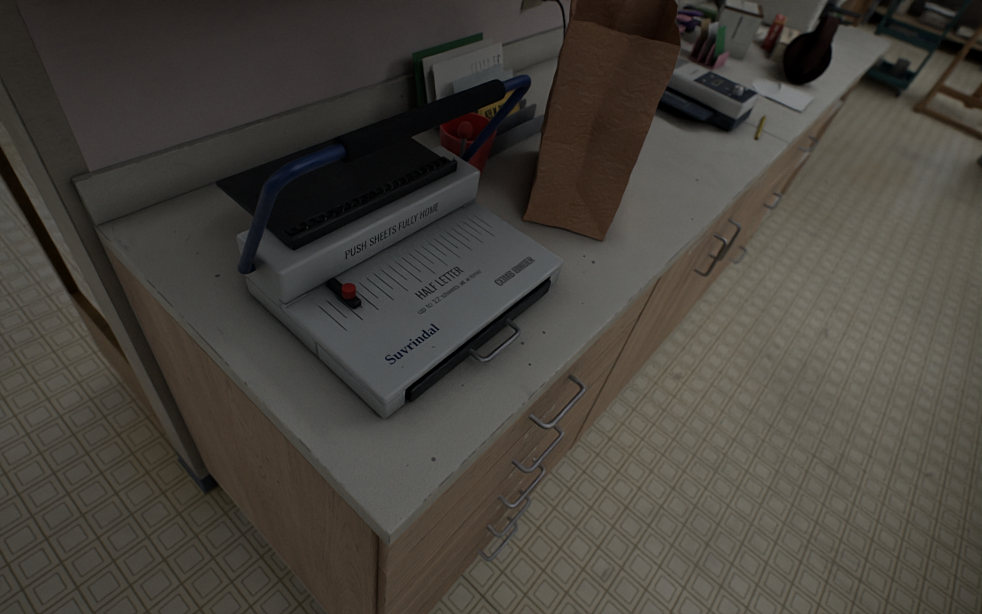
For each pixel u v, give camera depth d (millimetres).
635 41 763
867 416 1995
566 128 859
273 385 683
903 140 3801
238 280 790
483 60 1166
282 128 972
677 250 1008
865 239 2827
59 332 1699
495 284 798
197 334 719
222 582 1309
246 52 860
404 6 1047
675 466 1722
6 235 1930
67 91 708
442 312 744
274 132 964
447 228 867
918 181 3396
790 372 2084
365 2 975
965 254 2888
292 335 739
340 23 960
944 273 2729
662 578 1478
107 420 1533
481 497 932
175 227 843
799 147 1757
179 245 818
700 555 1539
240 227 865
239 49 849
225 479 1244
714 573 1510
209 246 827
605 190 924
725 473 1734
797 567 1560
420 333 713
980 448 1978
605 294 895
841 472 1808
